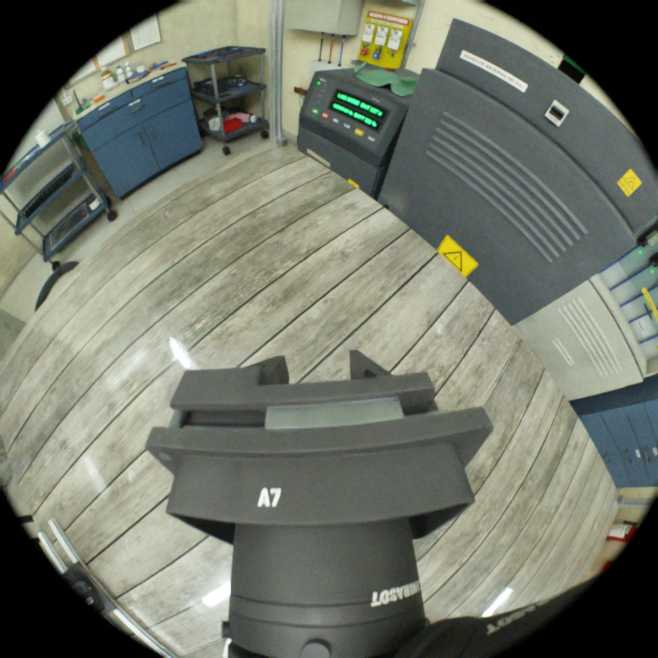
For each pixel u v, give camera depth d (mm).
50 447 316
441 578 334
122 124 936
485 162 415
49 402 351
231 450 60
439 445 61
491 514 389
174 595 264
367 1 529
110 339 429
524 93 264
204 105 1559
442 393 472
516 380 499
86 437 350
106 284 469
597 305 553
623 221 251
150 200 1444
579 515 380
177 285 488
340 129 674
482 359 507
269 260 530
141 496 336
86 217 1162
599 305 546
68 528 256
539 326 821
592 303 568
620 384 566
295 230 565
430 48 626
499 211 471
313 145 805
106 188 1469
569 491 408
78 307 439
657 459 384
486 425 60
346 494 53
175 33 763
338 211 601
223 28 953
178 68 874
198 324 465
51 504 264
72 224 1134
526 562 339
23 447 288
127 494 330
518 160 354
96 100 664
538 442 452
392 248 578
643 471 463
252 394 76
